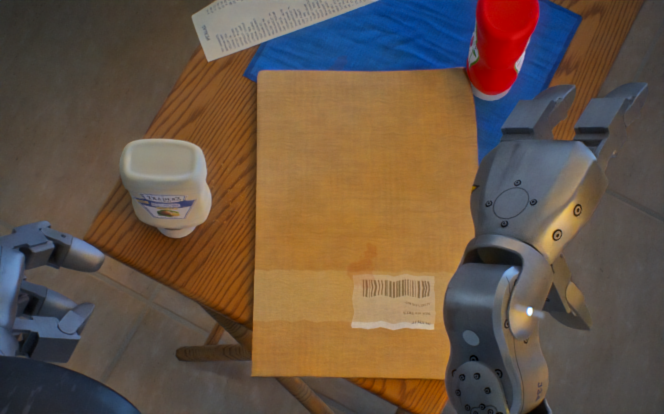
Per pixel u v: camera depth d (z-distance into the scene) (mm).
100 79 2107
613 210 2048
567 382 1966
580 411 1954
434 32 1403
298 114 1370
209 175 1354
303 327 1303
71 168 2061
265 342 1298
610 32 1406
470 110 1361
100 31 2132
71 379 644
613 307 2001
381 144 1360
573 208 925
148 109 2092
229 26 1404
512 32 1233
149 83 2105
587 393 1962
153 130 1368
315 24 1405
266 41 1399
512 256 936
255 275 1318
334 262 1323
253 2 1412
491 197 949
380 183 1348
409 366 1292
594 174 937
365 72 1384
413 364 1292
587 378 1968
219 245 1332
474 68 1307
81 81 2106
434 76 1375
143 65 2115
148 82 2106
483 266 914
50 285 2005
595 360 1977
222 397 1956
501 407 899
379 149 1359
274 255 1324
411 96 1374
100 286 2005
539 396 920
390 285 1316
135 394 1956
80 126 2083
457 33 1403
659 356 1979
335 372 1290
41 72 2110
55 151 2070
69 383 641
